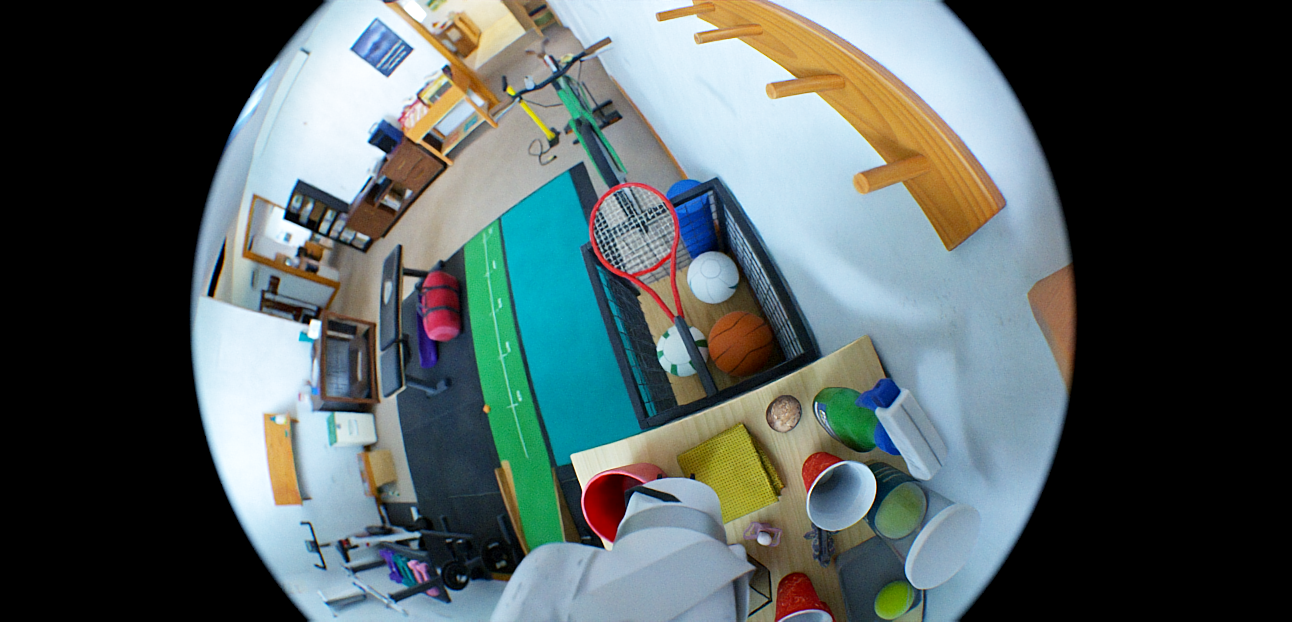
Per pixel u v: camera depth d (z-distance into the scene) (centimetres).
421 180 246.8
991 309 10.8
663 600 9.0
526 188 192.8
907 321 23.9
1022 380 7.8
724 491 33.8
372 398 217.1
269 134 93.0
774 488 31.9
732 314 100.4
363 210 233.0
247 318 116.0
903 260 21.3
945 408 19.0
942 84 7.0
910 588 16.1
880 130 14.4
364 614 57.1
